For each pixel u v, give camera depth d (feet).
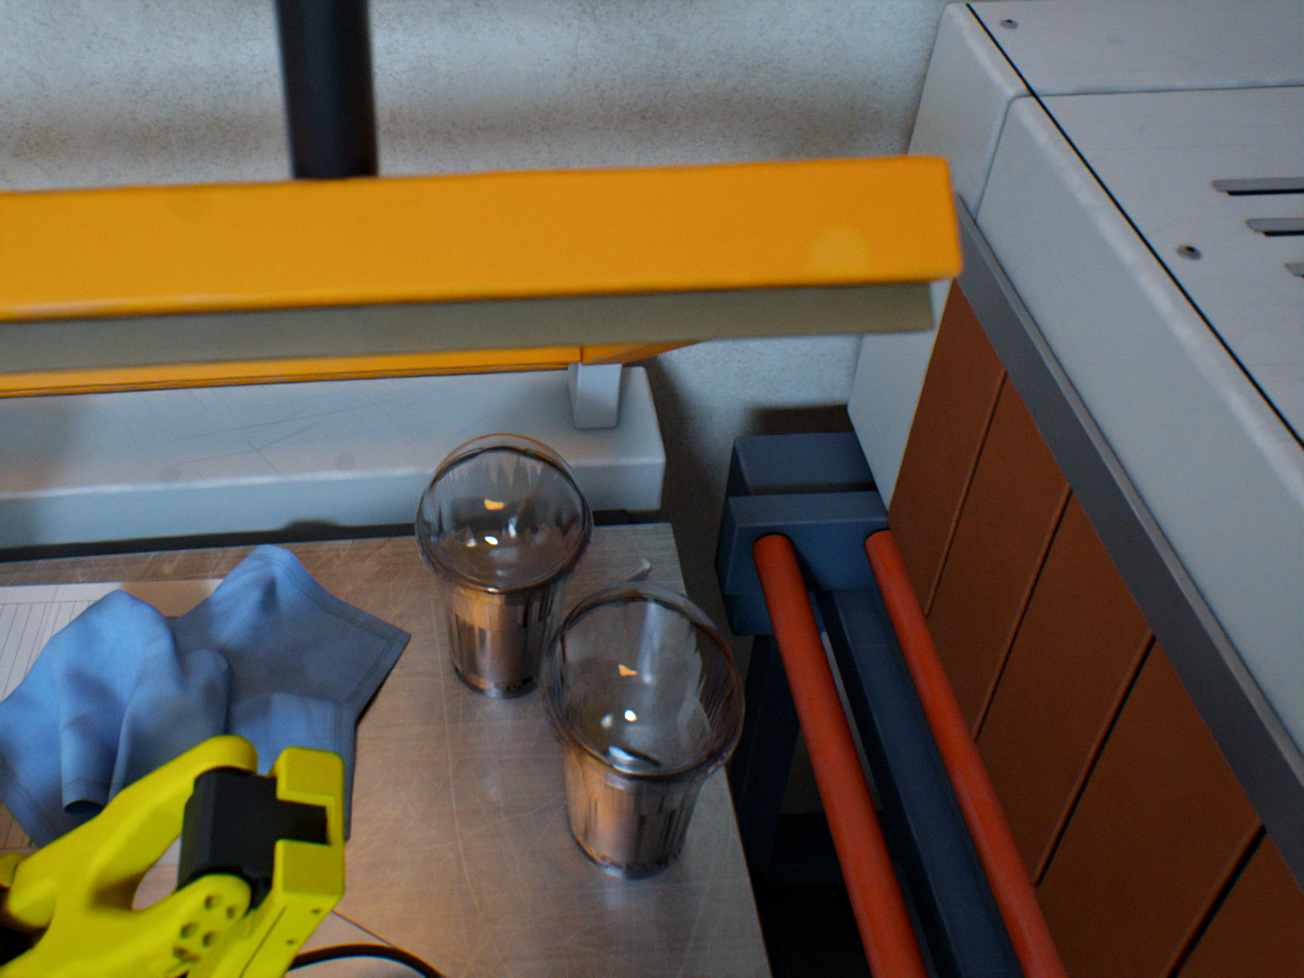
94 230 0.985
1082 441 1.920
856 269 1.002
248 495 2.821
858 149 2.936
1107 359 1.884
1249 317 1.725
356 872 2.250
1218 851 1.677
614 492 2.893
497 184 1.005
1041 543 2.075
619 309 1.021
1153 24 2.327
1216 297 1.755
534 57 2.736
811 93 2.836
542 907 2.205
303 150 0.995
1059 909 2.105
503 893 2.222
